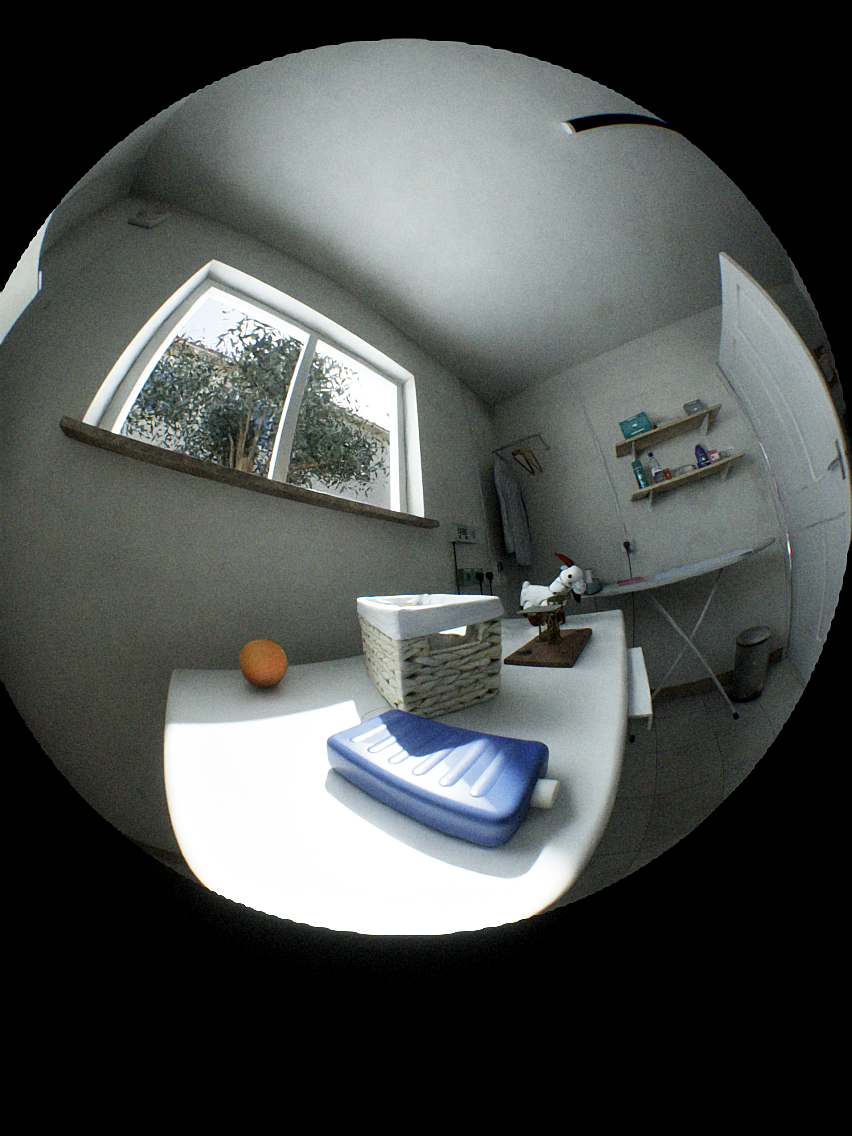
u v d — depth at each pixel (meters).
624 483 1.298
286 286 0.857
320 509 0.730
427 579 0.972
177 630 0.359
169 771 0.056
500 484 1.480
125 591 0.301
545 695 0.226
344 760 0.117
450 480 1.320
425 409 1.359
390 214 0.787
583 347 1.496
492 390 2.037
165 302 0.456
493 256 0.983
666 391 1.121
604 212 0.569
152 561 0.367
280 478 0.761
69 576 0.203
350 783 0.109
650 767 0.297
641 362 1.268
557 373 1.789
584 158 0.324
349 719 0.215
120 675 0.219
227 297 0.747
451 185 0.638
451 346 1.611
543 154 0.388
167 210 0.386
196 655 0.367
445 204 0.735
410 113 0.285
